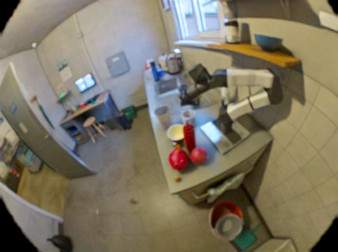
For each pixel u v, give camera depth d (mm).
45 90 1289
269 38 222
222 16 515
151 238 702
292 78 276
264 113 513
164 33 1790
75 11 892
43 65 1148
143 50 1883
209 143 571
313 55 142
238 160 454
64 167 1157
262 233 460
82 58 1535
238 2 326
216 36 689
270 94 321
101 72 1848
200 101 883
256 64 451
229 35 413
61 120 1709
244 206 783
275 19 219
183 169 492
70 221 705
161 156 572
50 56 1152
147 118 2292
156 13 1507
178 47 1497
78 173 1315
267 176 549
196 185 431
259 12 267
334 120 106
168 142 636
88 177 1383
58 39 1065
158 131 720
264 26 292
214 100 845
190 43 945
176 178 441
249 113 648
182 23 1177
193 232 715
